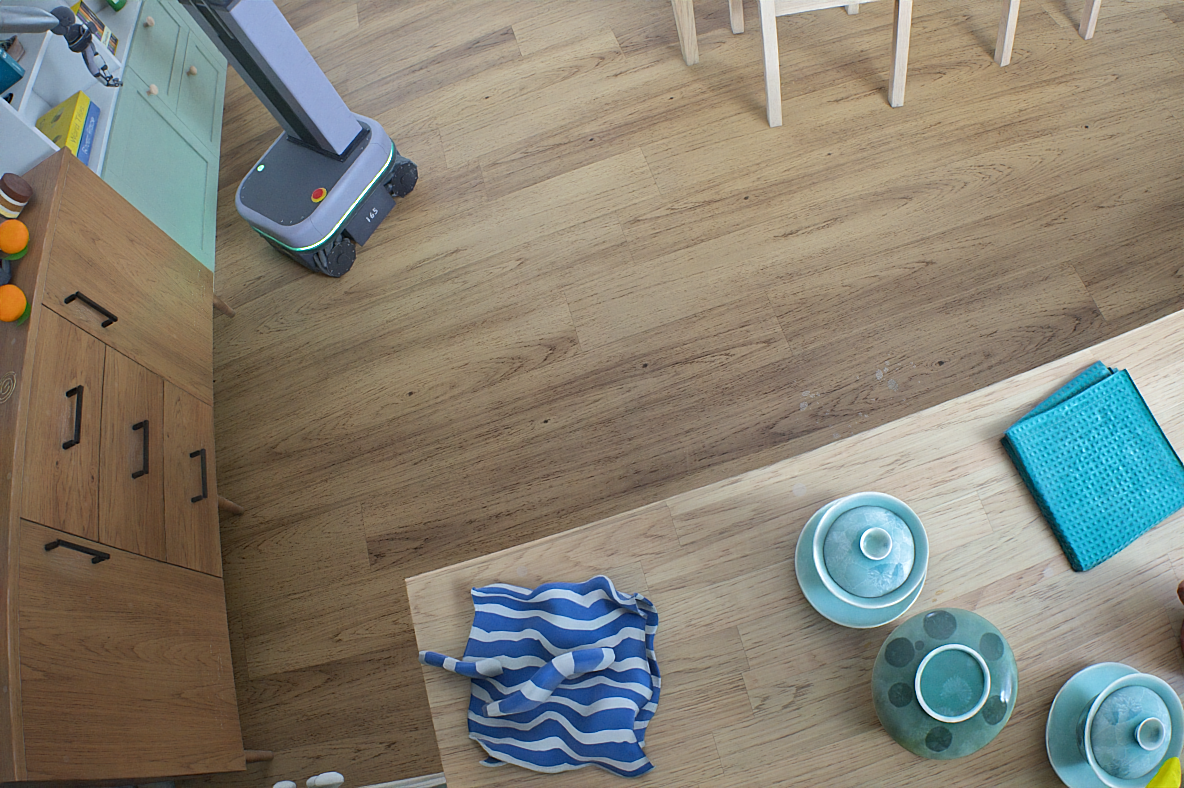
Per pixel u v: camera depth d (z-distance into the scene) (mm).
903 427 648
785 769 565
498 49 2305
